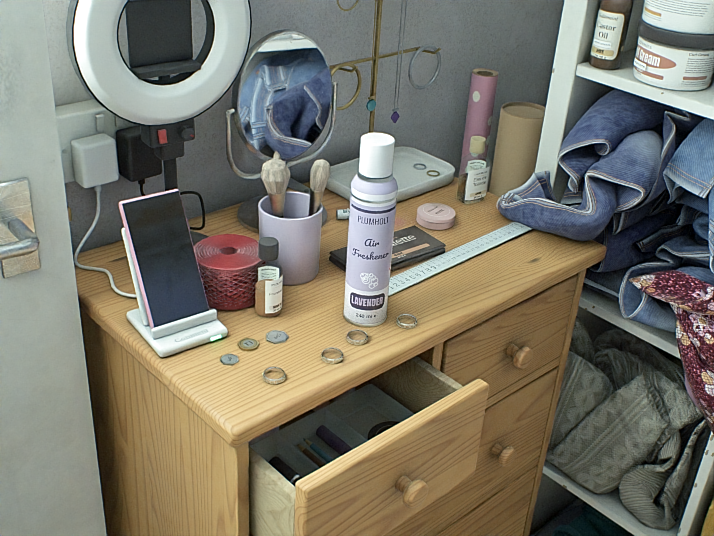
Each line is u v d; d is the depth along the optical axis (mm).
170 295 989
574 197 1324
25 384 1037
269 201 1120
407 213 1309
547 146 1333
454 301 1102
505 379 1247
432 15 1465
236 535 972
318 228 1095
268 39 1136
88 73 956
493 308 1108
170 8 1004
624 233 1322
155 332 971
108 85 972
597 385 1434
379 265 1002
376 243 985
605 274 1366
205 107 1063
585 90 1299
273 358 977
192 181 1270
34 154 924
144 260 973
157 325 980
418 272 1153
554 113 1306
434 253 1193
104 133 1094
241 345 990
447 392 1074
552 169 1340
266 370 949
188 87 1036
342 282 1127
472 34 1554
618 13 1196
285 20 1264
